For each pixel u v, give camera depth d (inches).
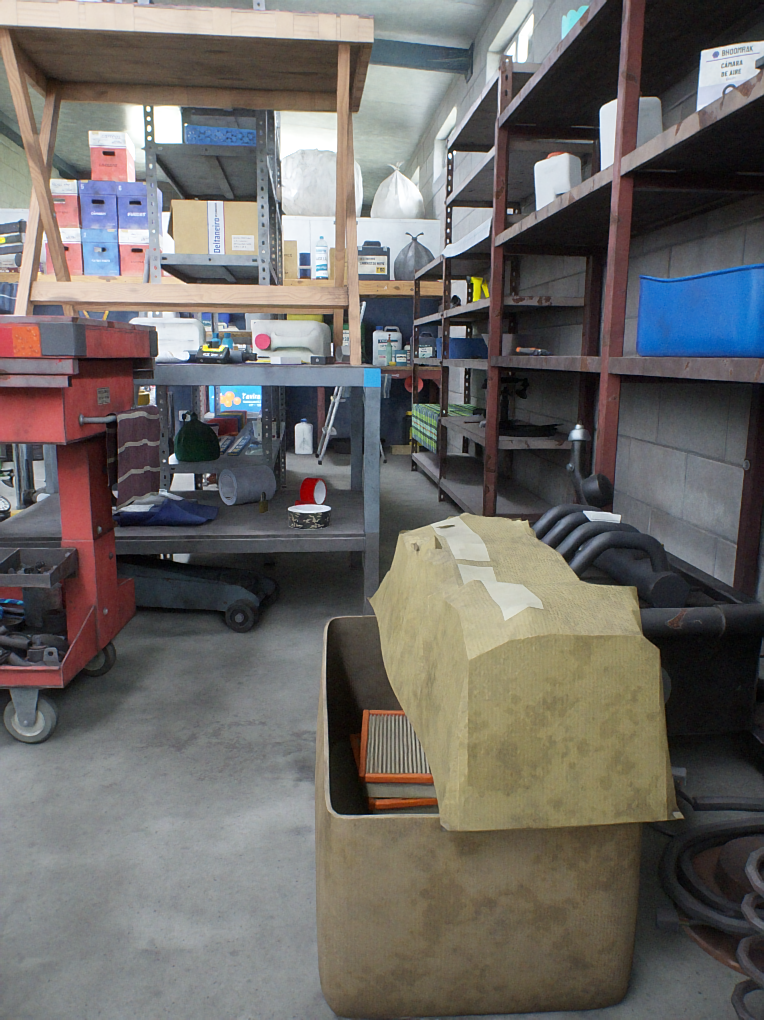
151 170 105.33
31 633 71.82
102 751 62.22
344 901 35.92
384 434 269.68
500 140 111.47
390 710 60.98
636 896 37.06
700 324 57.67
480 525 52.15
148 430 71.65
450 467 186.97
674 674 54.54
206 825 52.61
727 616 50.76
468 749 33.53
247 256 108.64
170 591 91.30
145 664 79.64
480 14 189.85
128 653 82.50
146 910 44.55
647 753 34.37
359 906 35.84
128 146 227.66
